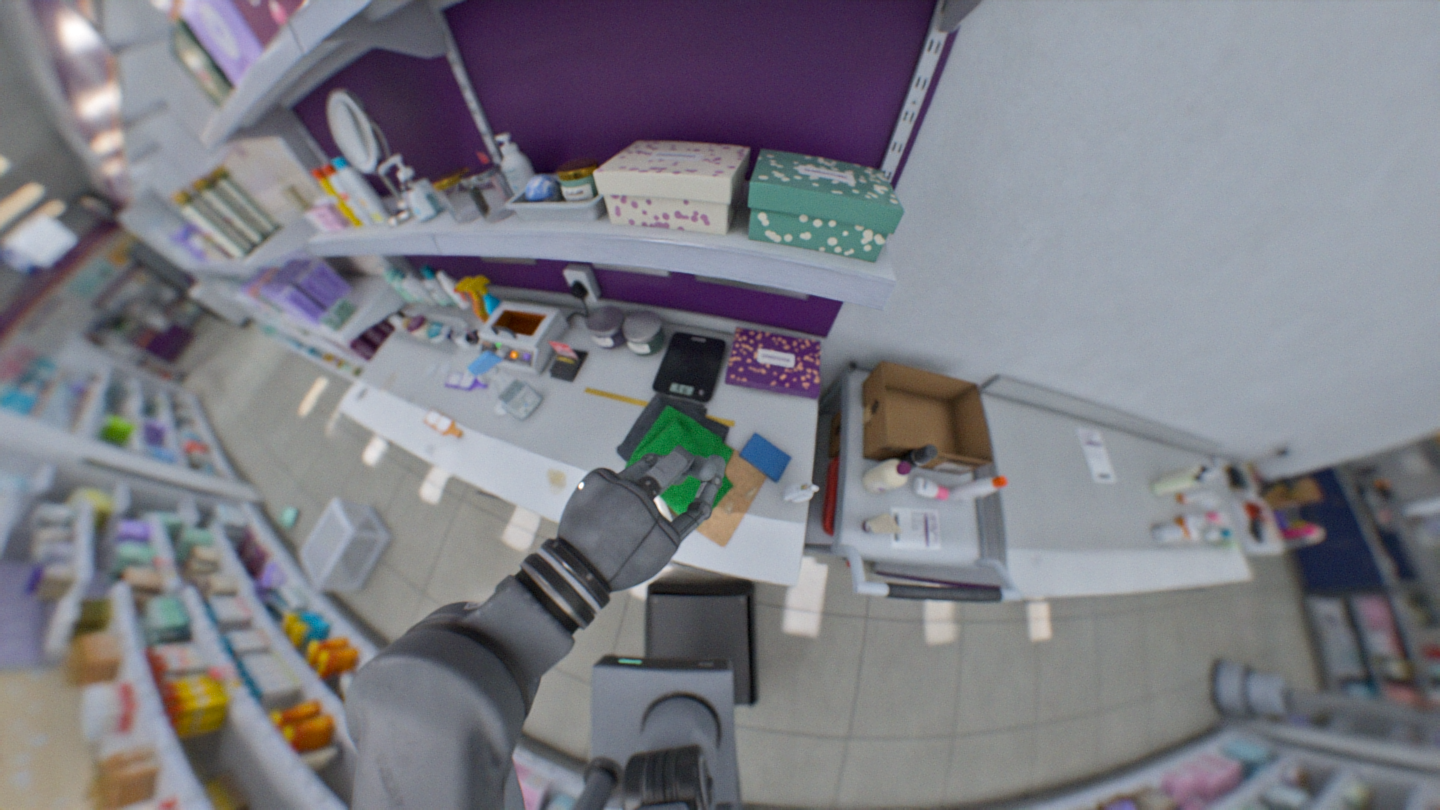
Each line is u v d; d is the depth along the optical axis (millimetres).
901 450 640
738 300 780
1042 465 693
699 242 370
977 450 659
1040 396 758
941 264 543
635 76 357
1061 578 519
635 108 404
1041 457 707
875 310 710
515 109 409
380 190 586
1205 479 524
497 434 701
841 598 1224
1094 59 170
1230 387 408
